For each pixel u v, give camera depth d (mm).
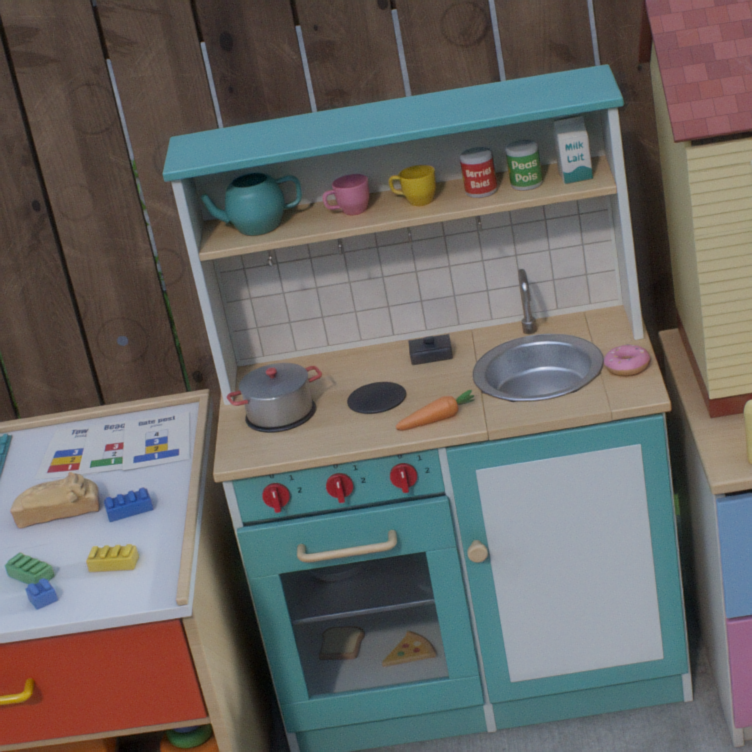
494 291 2734
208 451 2694
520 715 2759
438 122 2485
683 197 2442
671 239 2666
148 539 2475
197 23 2765
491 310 2749
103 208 2890
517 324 2751
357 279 2719
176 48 2766
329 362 2746
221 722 2442
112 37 2754
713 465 2436
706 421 2535
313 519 2560
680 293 2663
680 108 2327
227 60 2777
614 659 2686
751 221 2383
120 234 2912
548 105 2473
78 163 2852
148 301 2971
